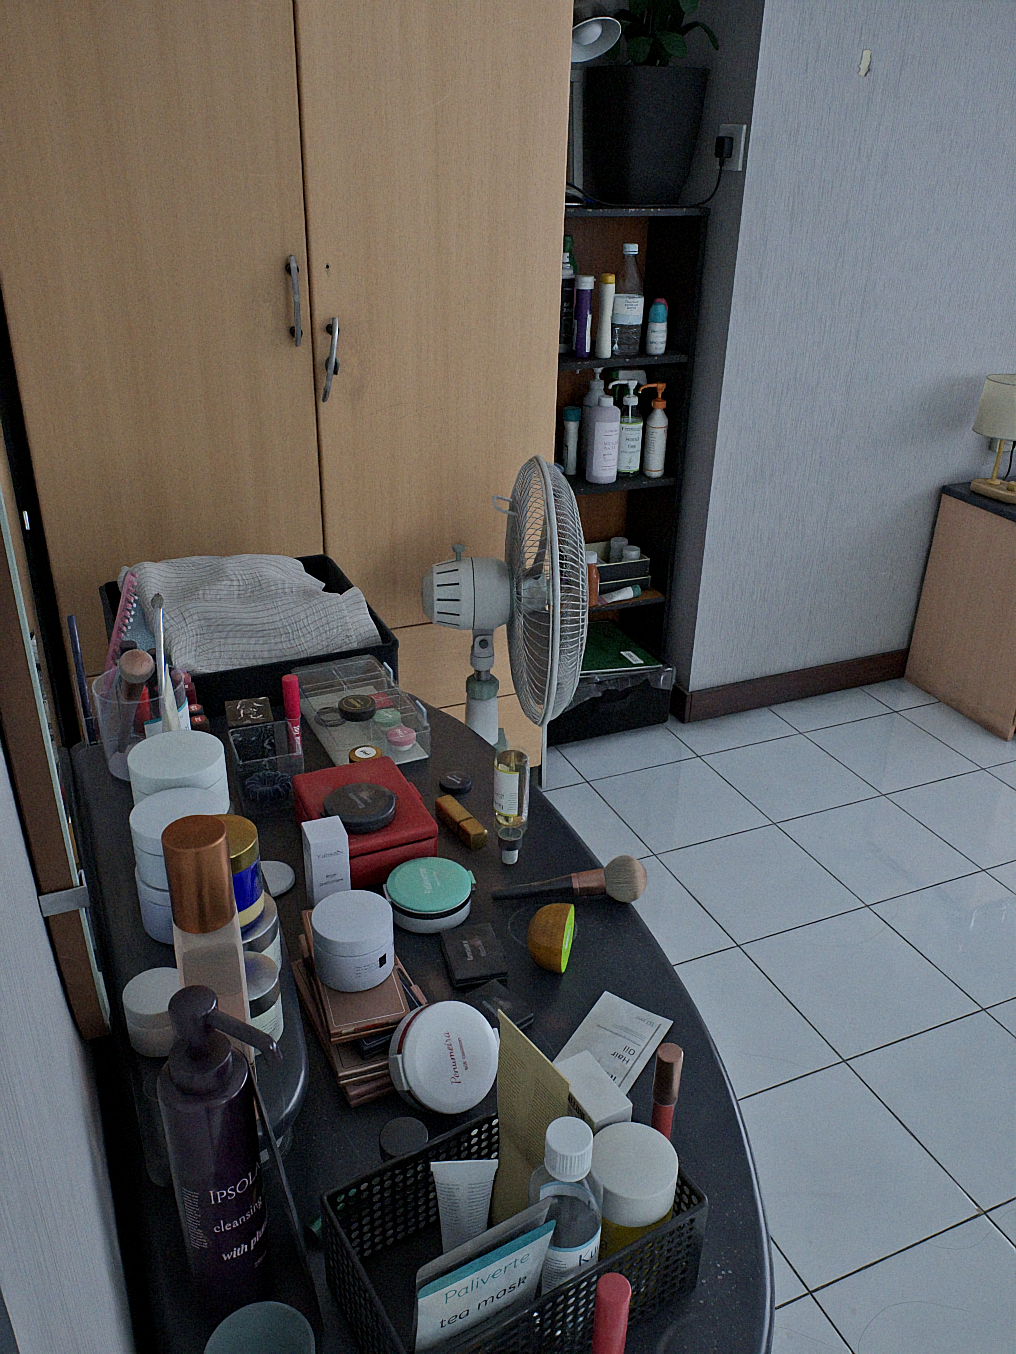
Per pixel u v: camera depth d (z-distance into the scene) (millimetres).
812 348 2441
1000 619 2665
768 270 2311
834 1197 1550
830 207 2307
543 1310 578
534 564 1768
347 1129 765
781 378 2442
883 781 2535
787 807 2430
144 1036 699
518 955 927
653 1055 832
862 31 2166
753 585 2668
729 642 2716
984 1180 1580
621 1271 606
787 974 1954
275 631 1353
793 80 2151
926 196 2392
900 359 2555
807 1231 1501
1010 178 2462
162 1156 642
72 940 532
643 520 2722
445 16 1669
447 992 886
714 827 2355
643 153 2204
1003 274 2571
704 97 2205
